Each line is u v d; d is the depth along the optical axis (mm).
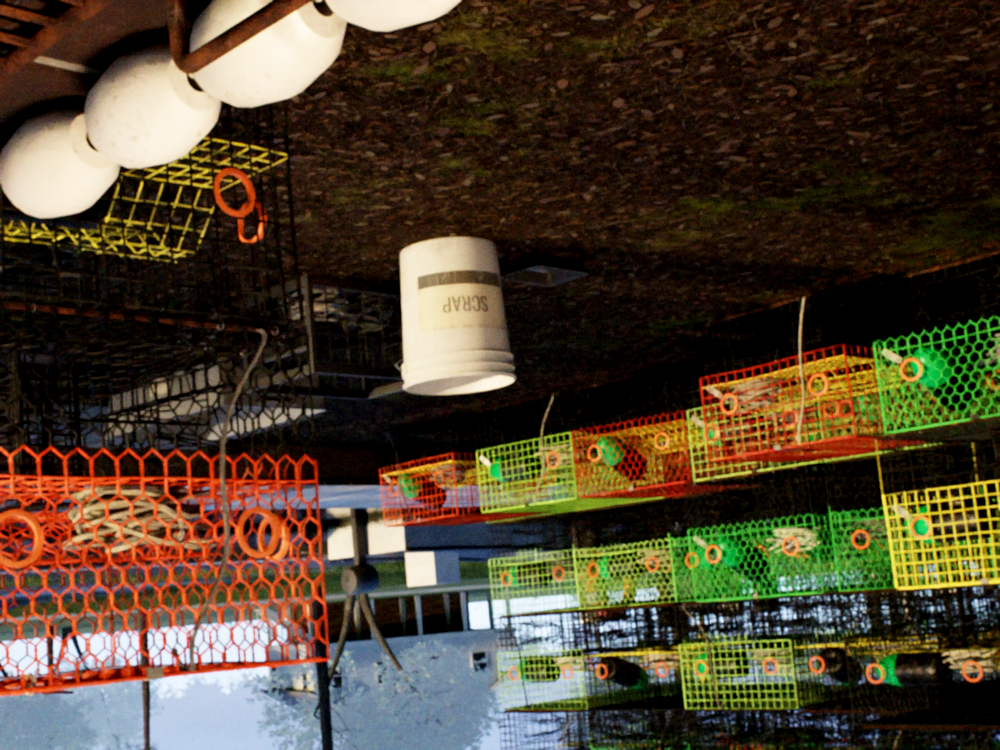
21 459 2030
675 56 2467
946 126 3003
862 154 3154
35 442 5777
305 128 2691
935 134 3044
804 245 3971
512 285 4169
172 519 1945
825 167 3231
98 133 1071
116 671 2332
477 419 7111
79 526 1894
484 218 3421
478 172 3053
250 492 2144
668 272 4168
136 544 1848
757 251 3997
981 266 4448
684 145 2985
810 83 2674
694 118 2818
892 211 3676
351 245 3569
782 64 2563
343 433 7224
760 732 6962
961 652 4989
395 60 2395
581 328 4927
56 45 1062
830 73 2629
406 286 3617
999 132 3058
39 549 1745
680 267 4116
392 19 860
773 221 3678
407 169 2992
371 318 4111
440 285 3542
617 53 2446
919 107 2865
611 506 6981
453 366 3503
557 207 3378
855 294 4685
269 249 3542
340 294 4076
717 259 4054
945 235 3991
